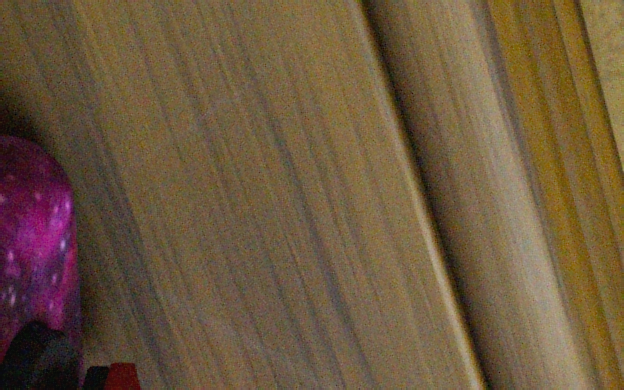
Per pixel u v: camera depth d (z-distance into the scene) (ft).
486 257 0.385
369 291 0.397
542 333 0.393
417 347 0.402
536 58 0.406
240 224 0.397
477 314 0.396
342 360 0.410
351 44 0.364
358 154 0.378
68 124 0.396
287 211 0.391
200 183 0.394
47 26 0.383
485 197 0.377
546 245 0.384
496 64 0.364
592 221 0.428
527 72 0.372
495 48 0.363
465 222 0.382
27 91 0.394
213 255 0.404
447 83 0.364
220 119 0.383
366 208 0.385
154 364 0.427
